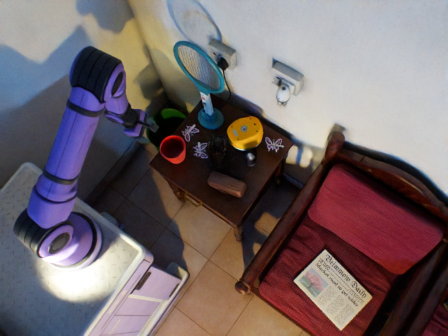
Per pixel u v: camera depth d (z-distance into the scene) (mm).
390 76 1058
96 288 1220
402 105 1124
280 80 1364
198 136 1769
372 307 1590
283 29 1183
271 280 1660
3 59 1308
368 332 1613
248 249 2167
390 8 876
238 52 1457
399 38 931
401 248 1483
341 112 1356
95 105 931
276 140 1731
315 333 1578
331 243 1691
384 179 1413
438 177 1302
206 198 1664
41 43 1407
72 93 919
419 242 1414
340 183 1489
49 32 1410
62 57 1529
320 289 1621
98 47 1669
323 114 1442
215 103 1822
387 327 1405
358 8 936
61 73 1571
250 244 2176
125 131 1423
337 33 1052
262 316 2038
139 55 1943
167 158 1638
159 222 2263
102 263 1247
